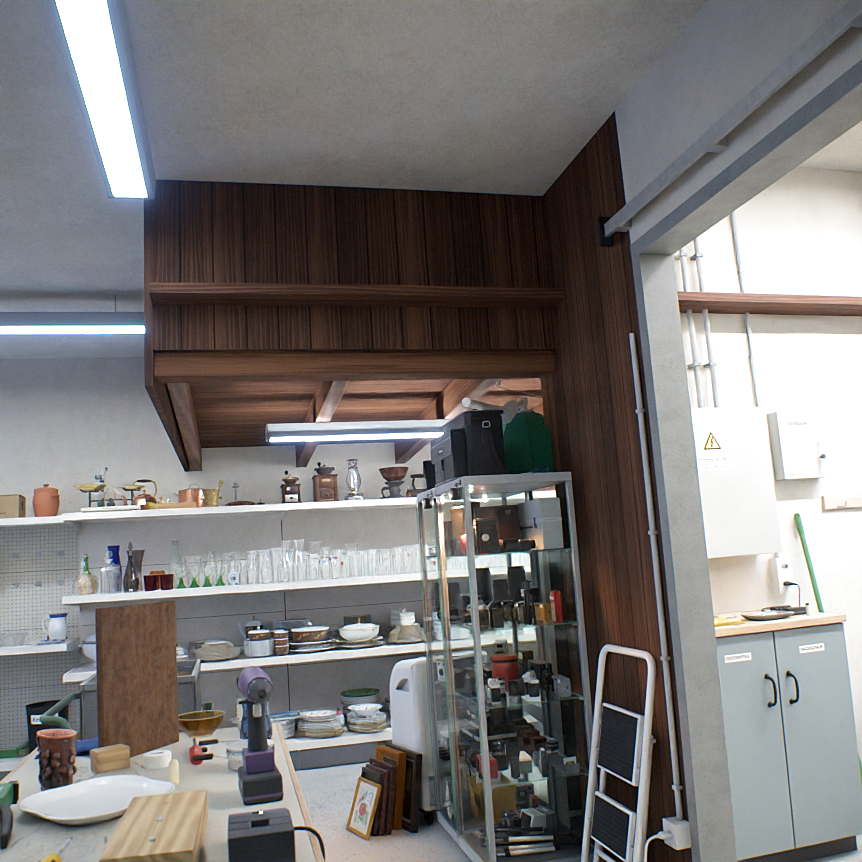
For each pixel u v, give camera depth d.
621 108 2.738
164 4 2.095
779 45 1.940
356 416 5.022
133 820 1.180
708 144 2.147
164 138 2.768
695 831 2.397
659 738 2.608
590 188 2.994
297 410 4.751
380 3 2.158
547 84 2.602
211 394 4.257
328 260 3.171
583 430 3.120
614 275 2.833
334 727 4.870
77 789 1.481
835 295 3.777
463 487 3.013
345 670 5.529
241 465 5.637
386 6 2.172
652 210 2.566
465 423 3.152
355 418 5.074
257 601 5.465
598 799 2.784
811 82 1.839
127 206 3.267
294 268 3.133
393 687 3.811
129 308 4.537
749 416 3.378
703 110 2.269
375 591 5.666
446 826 3.396
